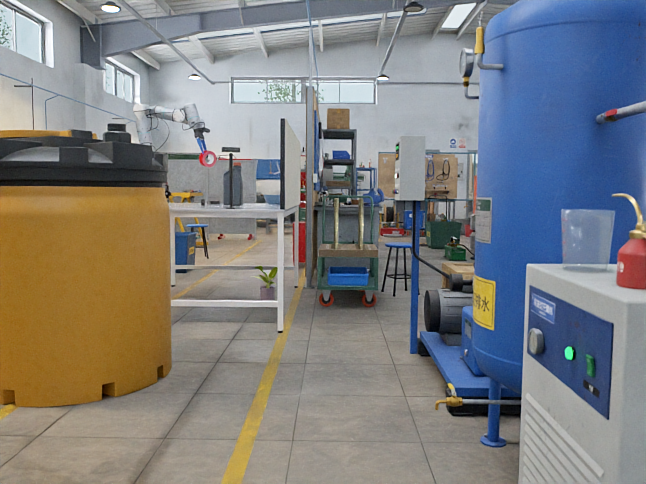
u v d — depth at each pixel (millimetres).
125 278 2658
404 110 15490
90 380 2582
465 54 1957
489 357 1872
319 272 4726
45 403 2528
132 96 14736
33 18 9796
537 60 1690
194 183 11293
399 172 3200
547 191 1696
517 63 1734
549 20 1664
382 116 15513
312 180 5722
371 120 15526
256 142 15626
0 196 2490
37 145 2601
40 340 2505
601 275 1290
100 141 2761
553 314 1304
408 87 15440
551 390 1320
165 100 15581
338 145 15594
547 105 1681
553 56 1665
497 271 1828
